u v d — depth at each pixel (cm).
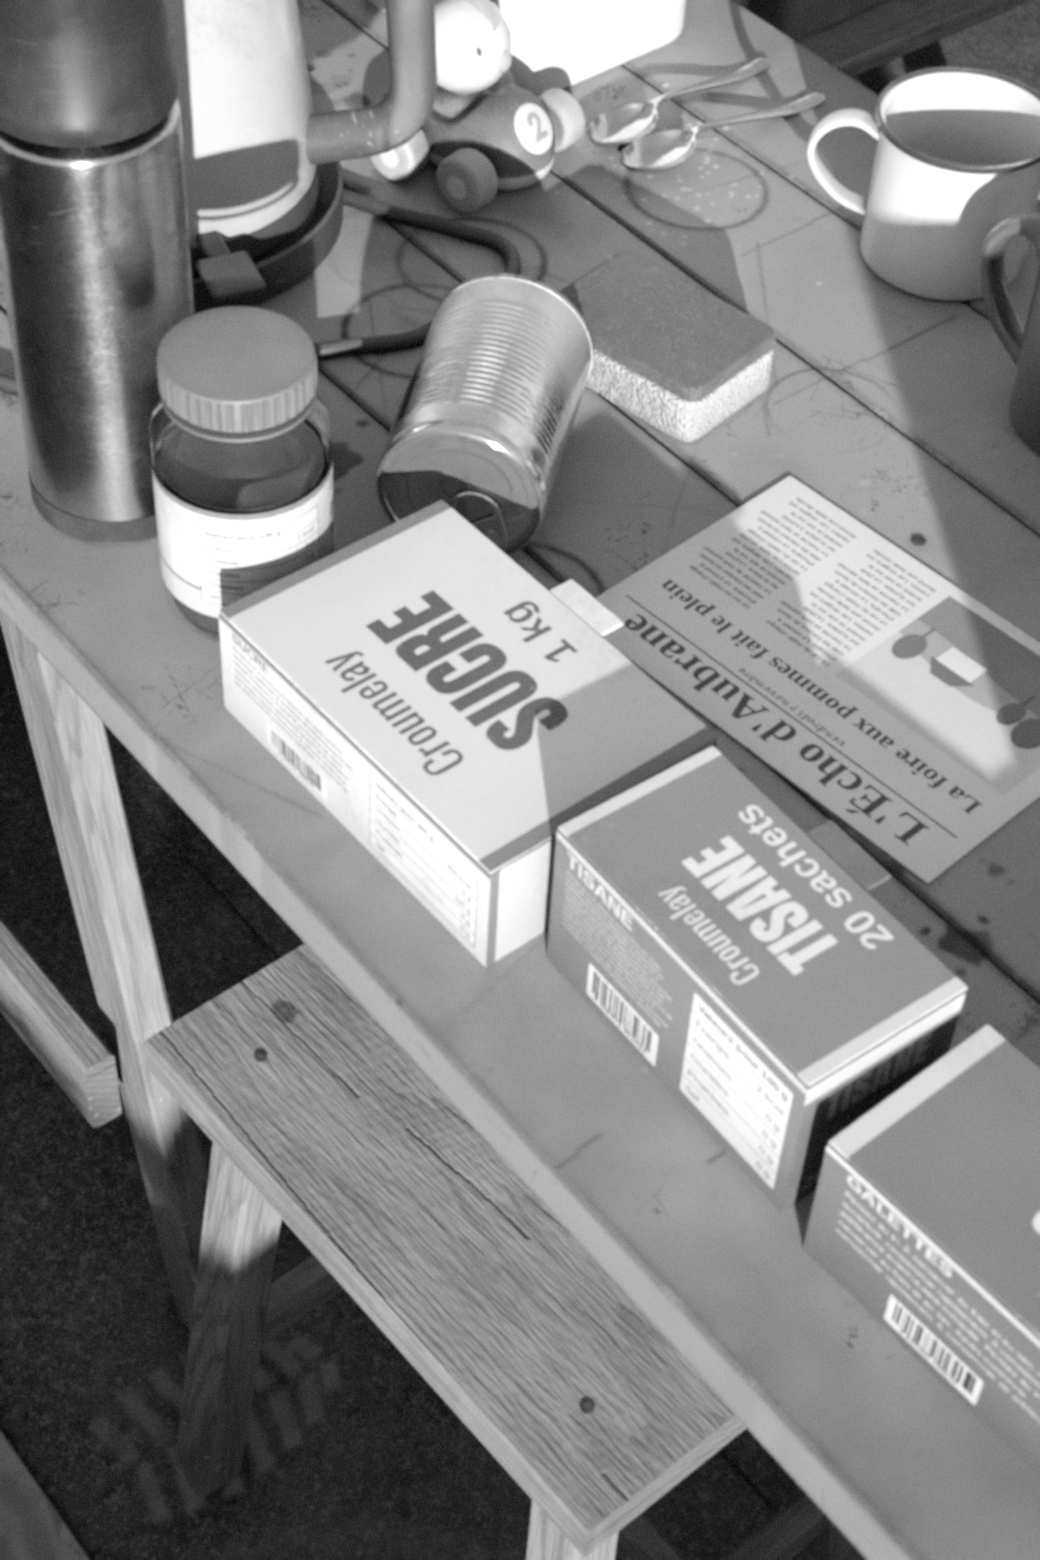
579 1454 109.1
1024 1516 76.8
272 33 111.5
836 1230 80.7
